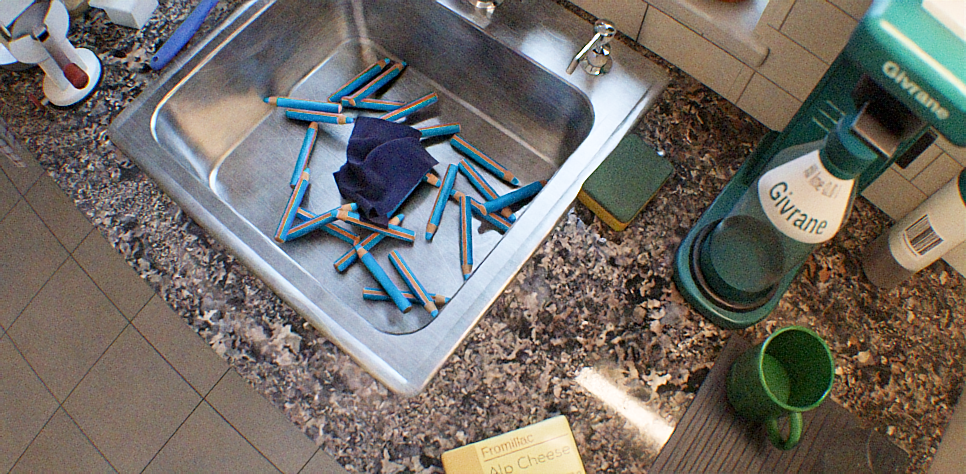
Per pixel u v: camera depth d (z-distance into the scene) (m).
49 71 0.725
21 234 1.683
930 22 0.324
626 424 0.655
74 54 0.745
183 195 0.736
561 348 0.684
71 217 1.708
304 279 0.703
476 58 0.890
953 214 0.549
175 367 1.560
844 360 0.682
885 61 0.333
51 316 1.595
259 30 0.863
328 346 0.679
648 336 0.690
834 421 0.653
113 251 1.672
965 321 0.700
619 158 0.731
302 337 0.682
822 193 0.481
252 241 0.718
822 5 0.599
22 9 0.635
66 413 1.498
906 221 0.630
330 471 1.481
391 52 1.021
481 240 0.911
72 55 0.743
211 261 0.711
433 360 0.673
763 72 0.728
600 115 0.789
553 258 0.721
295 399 0.657
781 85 0.723
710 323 0.697
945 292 0.714
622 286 0.711
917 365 0.679
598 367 0.677
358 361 0.671
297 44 0.947
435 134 0.955
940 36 0.320
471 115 0.986
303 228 0.887
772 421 0.627
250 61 0.885
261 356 0.673
